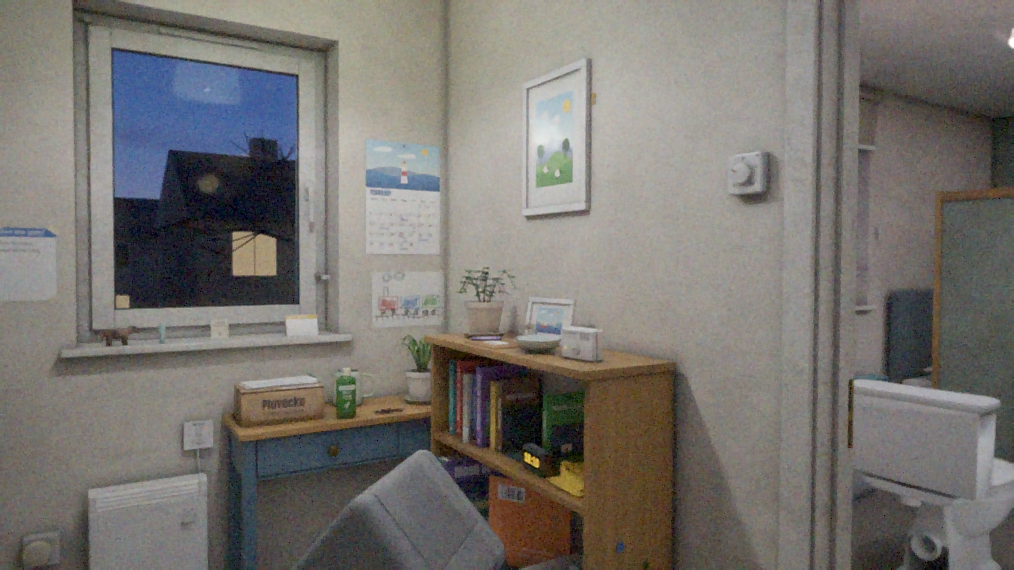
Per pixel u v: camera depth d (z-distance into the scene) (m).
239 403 2.053
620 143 1.767
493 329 2.054
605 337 1.827
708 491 1.527
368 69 2.454
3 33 1.892
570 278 1.958
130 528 1.996
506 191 2.254
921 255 4.501
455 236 2.572
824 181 1.287
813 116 1.279
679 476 1.602
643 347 1.702
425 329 2.600
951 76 3.865
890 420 2.501
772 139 1.374
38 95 1.938
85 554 2.027
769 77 1.378
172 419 2.143
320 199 2.534
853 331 1.350
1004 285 3.589
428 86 2.581
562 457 1.773
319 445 2.082
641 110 1.699
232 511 2.185
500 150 2.284
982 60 3.558
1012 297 3.558
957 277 3.783
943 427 2.353
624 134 1.754
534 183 2.093
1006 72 3.780
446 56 2.618
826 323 1.302
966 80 3.949
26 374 1.940
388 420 2.187
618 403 1.503
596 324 1.859
